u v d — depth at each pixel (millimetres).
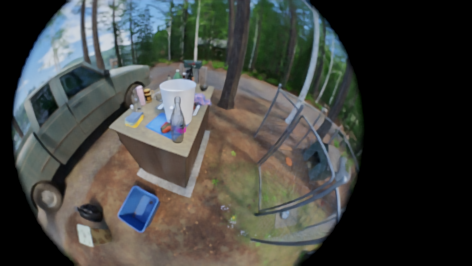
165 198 1225
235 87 2508
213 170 1568
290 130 877
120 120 840
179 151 624
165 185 1369
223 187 1349
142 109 969
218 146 1930
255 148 1876
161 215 1038
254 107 3165
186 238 813
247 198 1176
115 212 938
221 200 1203
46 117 905
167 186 1360
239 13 1094
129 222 736
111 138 1988
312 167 1226
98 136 2006
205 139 2055
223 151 1843
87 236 300
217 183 1402
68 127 963
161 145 653
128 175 1425
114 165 1520
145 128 767
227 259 512
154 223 940
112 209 958
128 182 1337
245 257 469
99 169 1402
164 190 1313
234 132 2219
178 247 708
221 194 1270
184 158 664
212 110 2852
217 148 1895
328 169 590
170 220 996
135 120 799
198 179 1458
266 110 3096
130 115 862
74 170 1222
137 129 757
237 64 1996
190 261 542
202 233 864
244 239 708
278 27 3317
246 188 1298
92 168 1381
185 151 625
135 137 695
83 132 1340
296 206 396
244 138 2085
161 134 722
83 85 1731
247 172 1503
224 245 697
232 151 1840
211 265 470
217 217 1023
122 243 602
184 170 813
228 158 1729
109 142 1899
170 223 964
